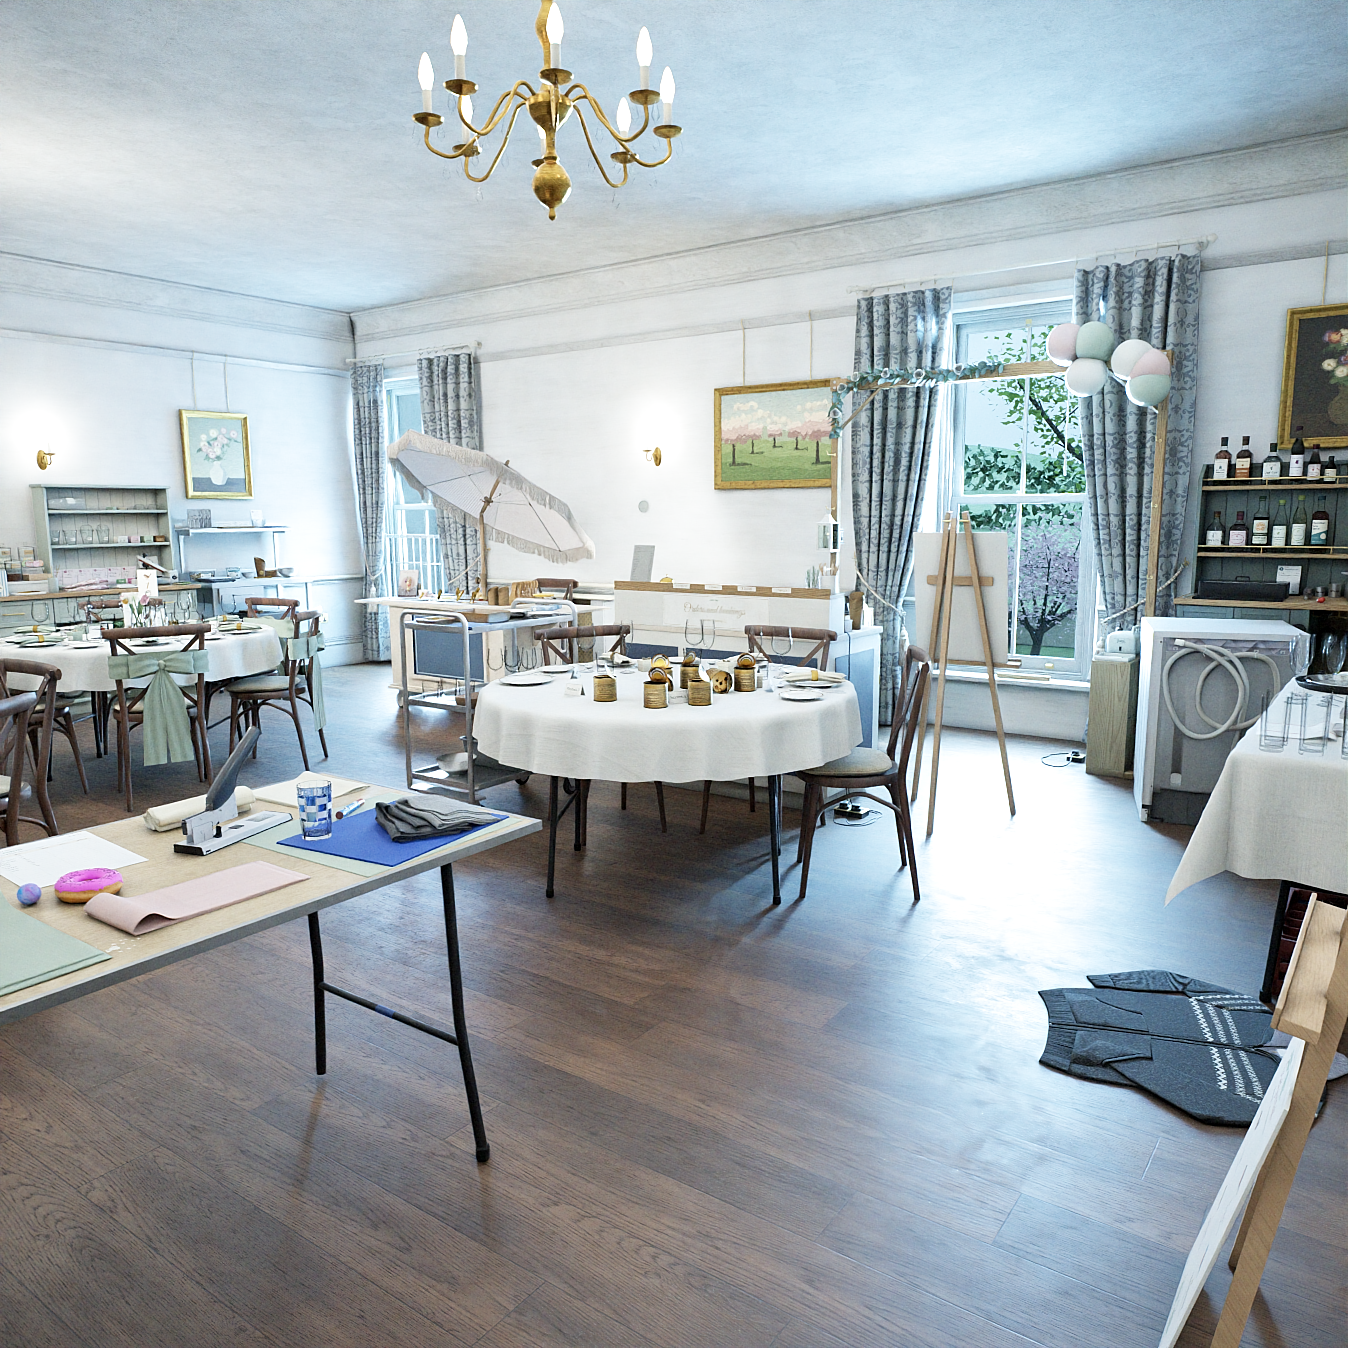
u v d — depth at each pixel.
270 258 7.367
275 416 9.090
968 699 6.768
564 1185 2.214
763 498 7.358
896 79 4.388
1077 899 3.807
